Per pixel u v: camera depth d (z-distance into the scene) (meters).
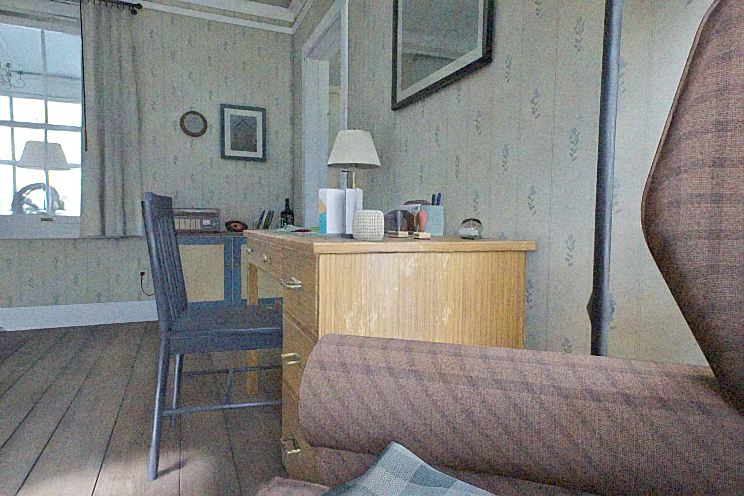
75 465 1.533
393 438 0.585
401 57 2.040
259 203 3.951
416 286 1.127
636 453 0.494
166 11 3.609
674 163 0.466
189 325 1.507
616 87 0.783
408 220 1.705
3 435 1.748
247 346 1.492
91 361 2.625
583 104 1.144
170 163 3.674
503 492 0.559
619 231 1.054
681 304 0.489
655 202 0.479
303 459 1.166
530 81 1.314
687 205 0.459
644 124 0.998
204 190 3.779
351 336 0.687
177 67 3.659
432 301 1.146
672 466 0.482
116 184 3.459
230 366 2.543
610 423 0.506
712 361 0.485
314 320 1.061
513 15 1.380
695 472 0.476
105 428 1.795
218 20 3.748
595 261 0.806
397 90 2.081
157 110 3.621
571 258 1.182
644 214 0.494
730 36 0.448
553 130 1.235
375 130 2.350
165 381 1.435
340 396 0.608
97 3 3.442
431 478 0.410
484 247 1.179
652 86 0.982
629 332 1.034
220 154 3.811
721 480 0.470
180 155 3.699
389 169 2.197
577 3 1.162
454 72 1.618
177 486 1.410
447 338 1.169
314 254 1.063
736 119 0.446
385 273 1.094
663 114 0.960
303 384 0.629
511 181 1.390
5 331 3.309
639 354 1.014
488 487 0.566
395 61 2.079
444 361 0.599
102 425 1.821
